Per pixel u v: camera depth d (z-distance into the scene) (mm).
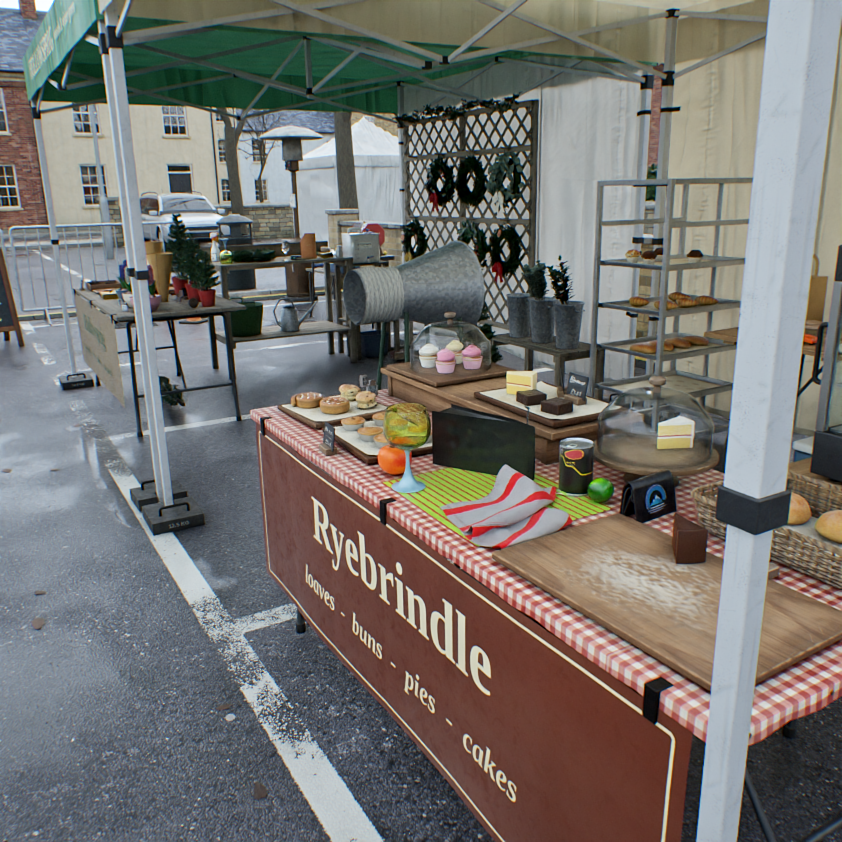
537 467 1894
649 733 1069
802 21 641
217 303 4881
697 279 4477
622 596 1253
